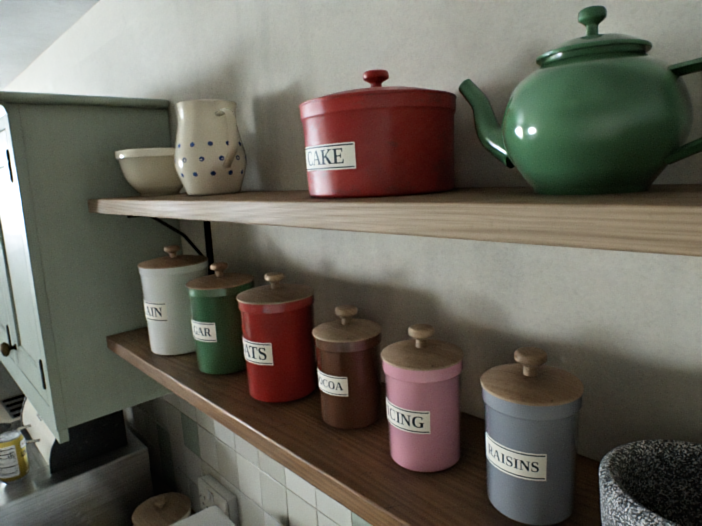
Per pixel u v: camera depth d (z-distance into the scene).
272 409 0.714
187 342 0.958
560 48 0.381
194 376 0.850
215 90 1.038
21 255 1.097
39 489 1.212
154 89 1.256
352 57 0.737
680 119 0.352
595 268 0.524
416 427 0.535
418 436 0.536
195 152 0.849
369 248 0.770
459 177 0.632
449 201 0.391
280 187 0.920
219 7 0.982
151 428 1.621
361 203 0.450
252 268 1.033
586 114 0.351
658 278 0.482
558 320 0.562
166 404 1.486
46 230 1.055
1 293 1.409
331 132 0.511
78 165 1.087
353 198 0.511
